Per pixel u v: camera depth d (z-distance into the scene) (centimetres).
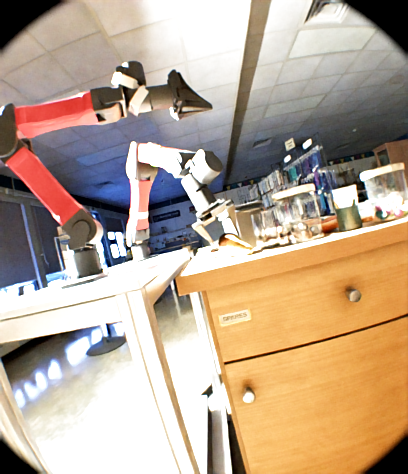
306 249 52.5
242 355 58.0
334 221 67.9
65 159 443.6
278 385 57.6
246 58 286.8
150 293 39.4
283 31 246.5
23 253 444.6
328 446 57.5
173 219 1119.6
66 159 444.9
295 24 237.1
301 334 57.0
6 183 427.7
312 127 595.1
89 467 102.9
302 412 57.5
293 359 57.2
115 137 415.2
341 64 330.0
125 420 138.4
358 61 325.1
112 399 164.5
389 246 55.0
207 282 54.0
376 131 737.4
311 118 532.6
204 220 64.7
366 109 530.8
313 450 57.8
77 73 241.6
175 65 244.9
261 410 58.1
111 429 131.8
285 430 58.0
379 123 657.0
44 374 228.8
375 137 814.9
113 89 52.9
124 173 614.0
